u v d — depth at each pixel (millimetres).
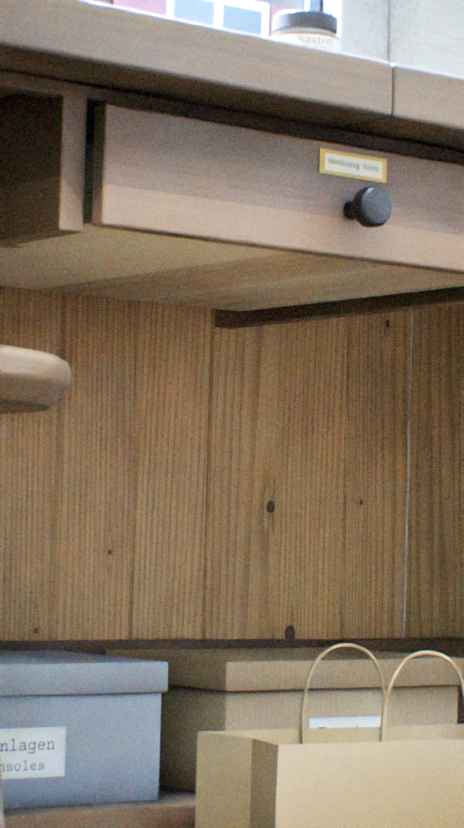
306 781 1853
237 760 1912
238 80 1658
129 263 1915
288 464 2492
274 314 2273
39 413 2293
